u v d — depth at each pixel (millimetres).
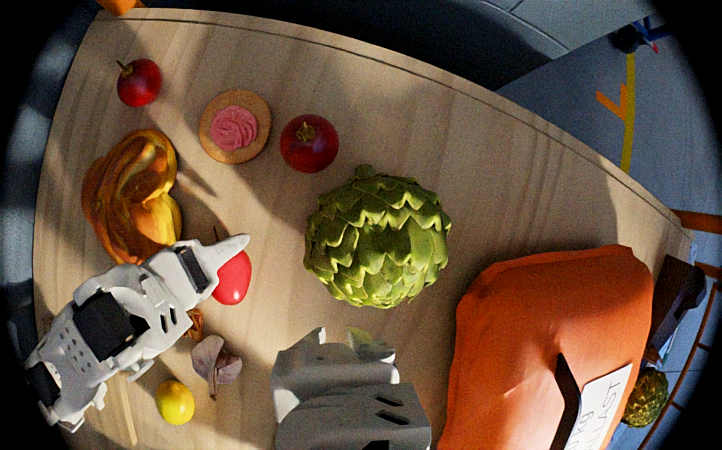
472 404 286
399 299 266
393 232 238
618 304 252
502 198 347
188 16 292
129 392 332
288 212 328
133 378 143
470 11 418
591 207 361
